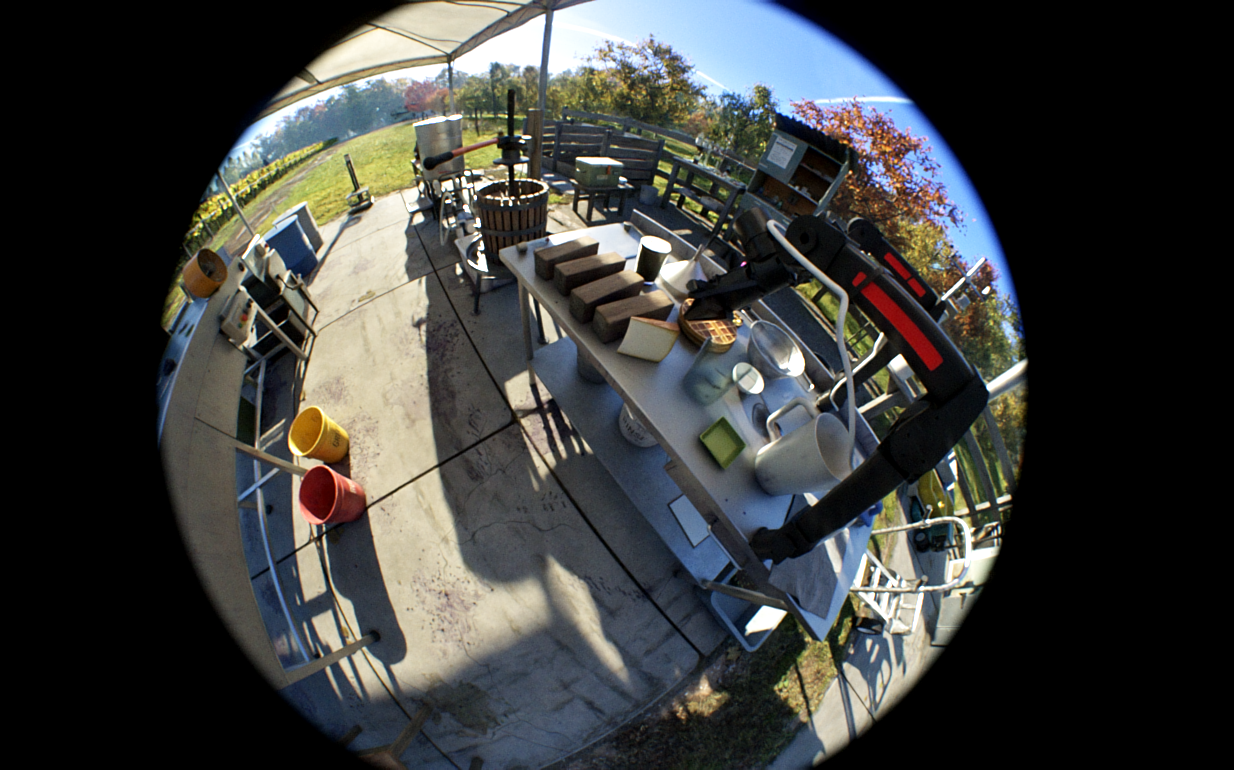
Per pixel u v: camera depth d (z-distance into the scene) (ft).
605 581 3.327
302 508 2.222
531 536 3.529
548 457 4.188
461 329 5.229
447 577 2.974
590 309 1.833
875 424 5.961
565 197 9.708
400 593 2.654
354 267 6.013
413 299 5.521
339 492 2.552
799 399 1.274
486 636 2.623
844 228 6.070
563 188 10.474
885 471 0.536
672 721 2.031
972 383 0.224
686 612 3.146
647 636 2.912
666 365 1.863
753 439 1.661
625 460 3.431
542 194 3.160
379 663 1.901
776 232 0.716
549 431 4.414
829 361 6.978
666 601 3.231
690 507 3.193
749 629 2.674
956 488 5.189
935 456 0.338
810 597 1.080
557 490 3.944
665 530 3.020
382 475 3.503
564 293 2.039
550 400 4.698
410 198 9.044
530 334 3.512
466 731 1.602
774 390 1.934
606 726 1.985
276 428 3.257
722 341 1.926
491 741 1.576
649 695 2.342
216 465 1.039
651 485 3.303
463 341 5.079
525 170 11.940
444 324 5.240
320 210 8.627
